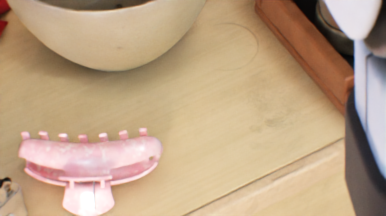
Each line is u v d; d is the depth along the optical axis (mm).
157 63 892
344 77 819
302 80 876
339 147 831
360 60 170
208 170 822
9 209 773
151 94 872
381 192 155
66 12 768
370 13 137
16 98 874
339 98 840
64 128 852
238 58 893
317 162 823
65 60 898
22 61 899
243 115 855
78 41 797
